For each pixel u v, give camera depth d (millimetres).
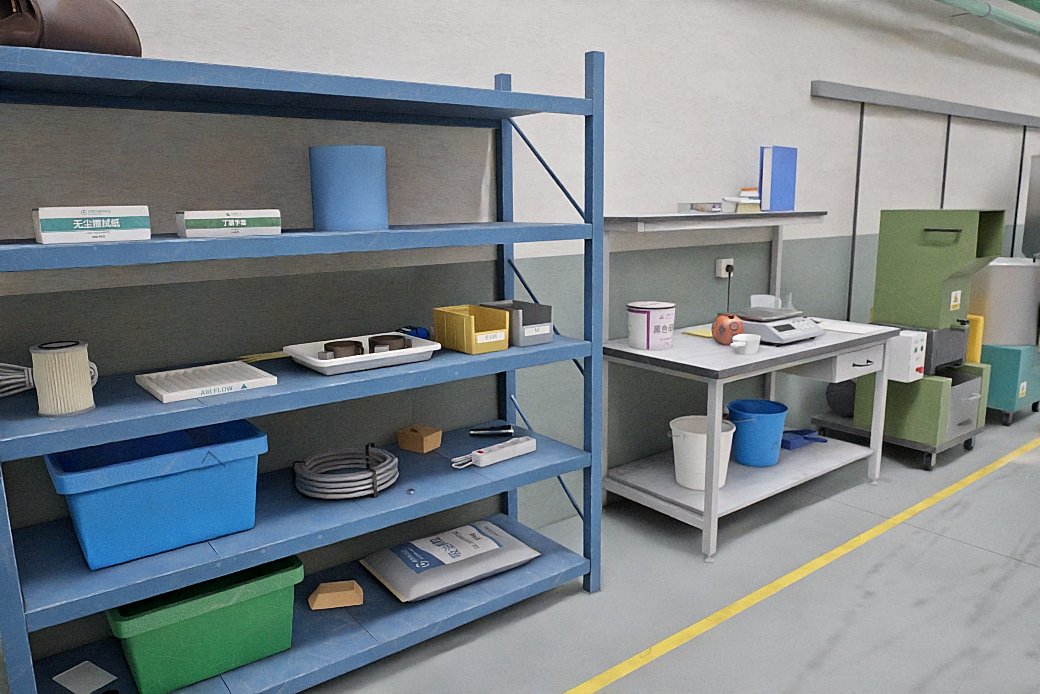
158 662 1941
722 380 2828
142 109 2091
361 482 2218
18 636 1618
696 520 2977
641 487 3259
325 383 2007
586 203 2488
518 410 2978
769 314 3321
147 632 1902
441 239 2135
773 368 3028
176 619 1919
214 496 1949
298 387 1967
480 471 2459
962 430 4000
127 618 1856
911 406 3907
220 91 2001
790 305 3877
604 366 3316
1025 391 4622
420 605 2411
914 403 3893
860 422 4147
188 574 1831
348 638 2231
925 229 3813
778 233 3976
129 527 1834
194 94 2045
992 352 4610
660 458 3615
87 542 1782
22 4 1546
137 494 1826
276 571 2262
